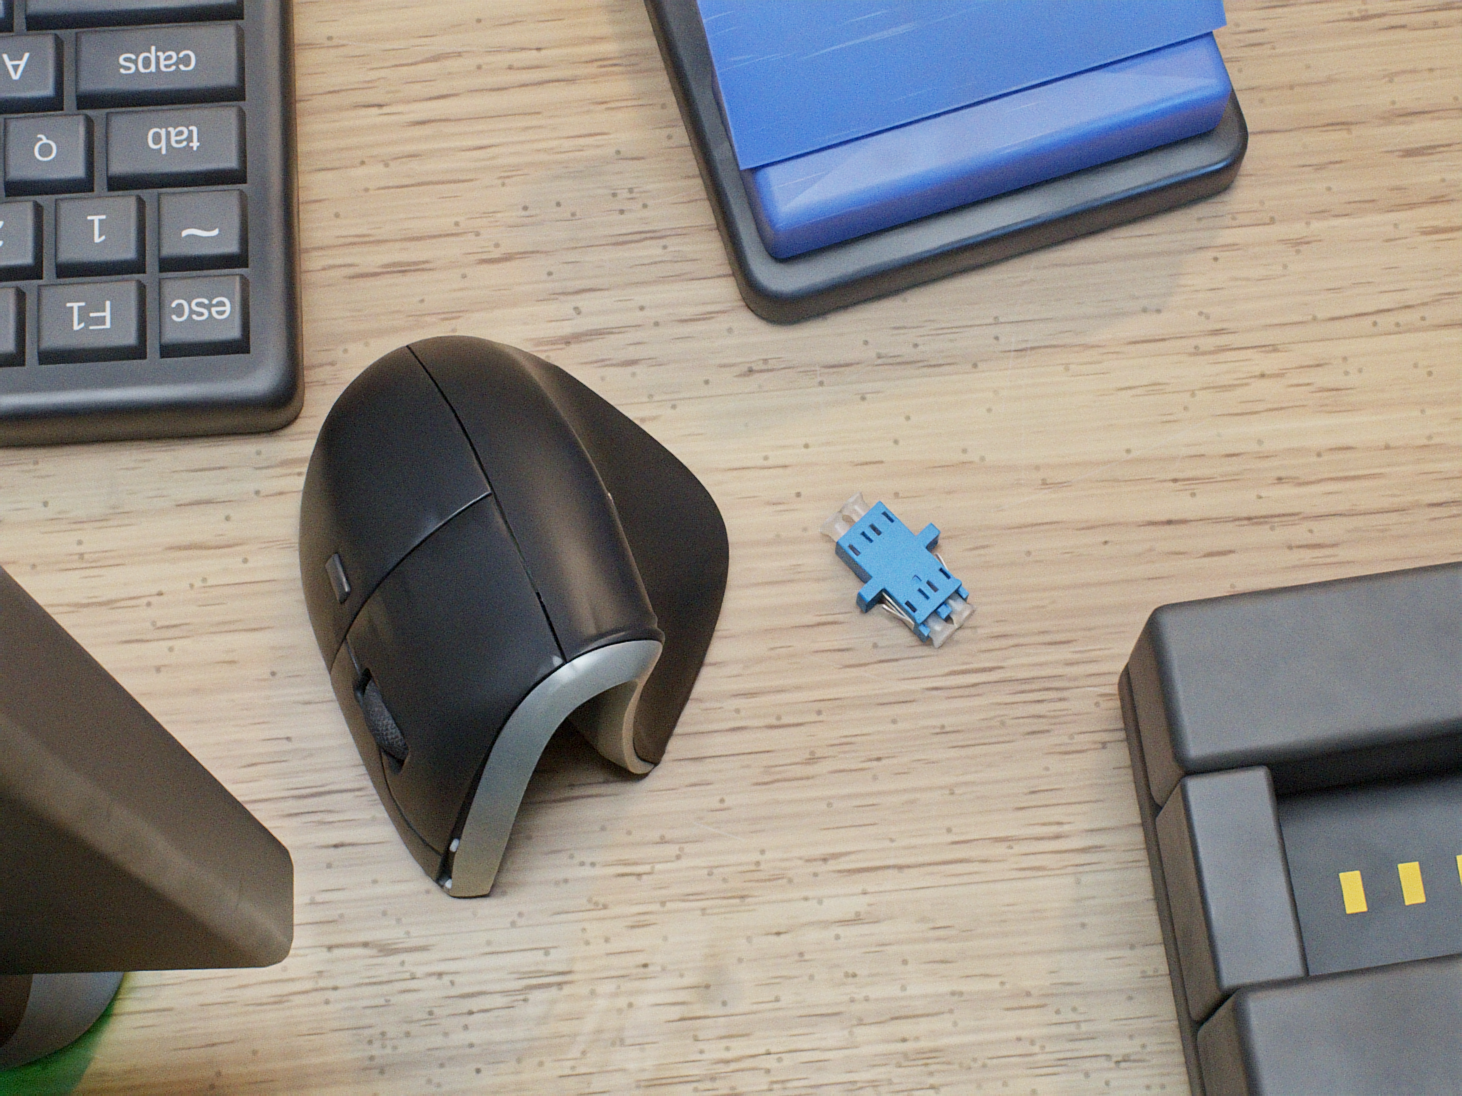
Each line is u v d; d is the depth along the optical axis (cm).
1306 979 63.8
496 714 66.8
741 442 74.1
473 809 68.3
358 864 71.6
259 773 72.1
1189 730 66.2
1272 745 66.2
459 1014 70.8
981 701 72.7
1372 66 76.6
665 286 75.1
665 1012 70.9
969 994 71.0
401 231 75.4
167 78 73.9
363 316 74.8
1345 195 75.8
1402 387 74.6
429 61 76.4
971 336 74.8
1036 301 75.1
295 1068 70.5
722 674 72.8
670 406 74.3
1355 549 73.6
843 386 74.5
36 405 72.1
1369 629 66.8
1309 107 76.3
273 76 74.5
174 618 73.0
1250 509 73.9
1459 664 66.6
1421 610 66.9
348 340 74.7
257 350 72.6
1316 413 74.4
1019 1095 70.5
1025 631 73.1
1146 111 72.2
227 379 72.3
